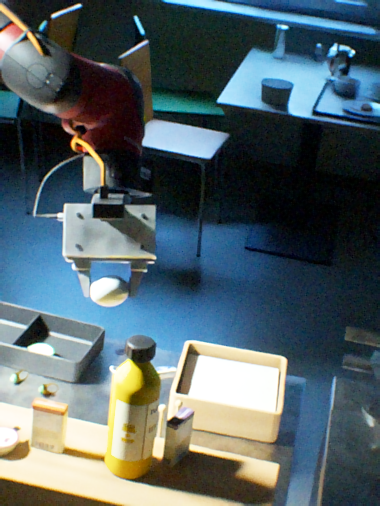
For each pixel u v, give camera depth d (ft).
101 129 4.301
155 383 4.123
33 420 4.340
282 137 17.559
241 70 14.765
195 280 13.465
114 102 4.257
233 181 17.286
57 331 5.854
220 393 5.288
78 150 4.432
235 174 17.635
